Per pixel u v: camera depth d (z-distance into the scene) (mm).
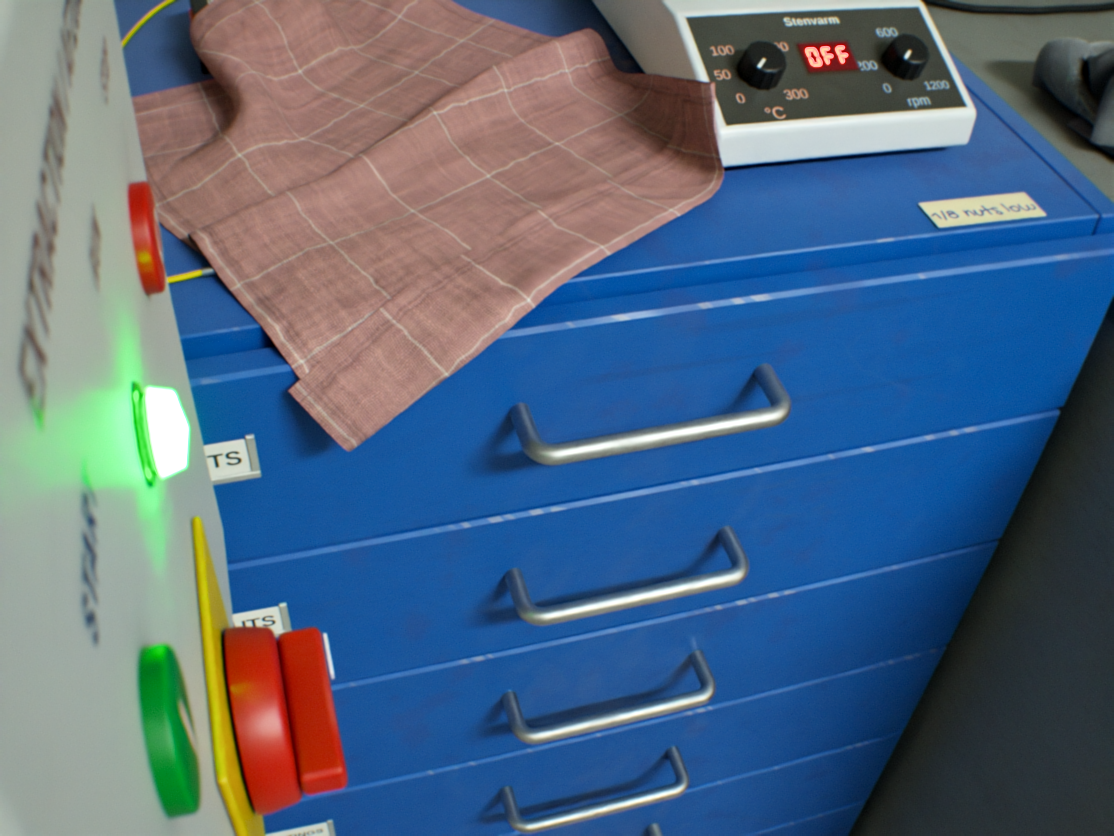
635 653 731
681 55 602
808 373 591
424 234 541
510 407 547
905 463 672
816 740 903
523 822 787
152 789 141
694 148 597
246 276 511
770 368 575
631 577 671
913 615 806
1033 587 783
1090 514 711
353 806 768
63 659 105
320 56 656
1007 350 627
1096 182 722
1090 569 718
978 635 861
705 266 546
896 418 640
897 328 587
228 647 252
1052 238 602
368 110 630
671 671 760
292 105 627
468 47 689
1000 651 834
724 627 740
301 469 536
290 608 603
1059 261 587
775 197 589
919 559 758
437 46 689
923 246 578
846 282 557
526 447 529
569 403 556
